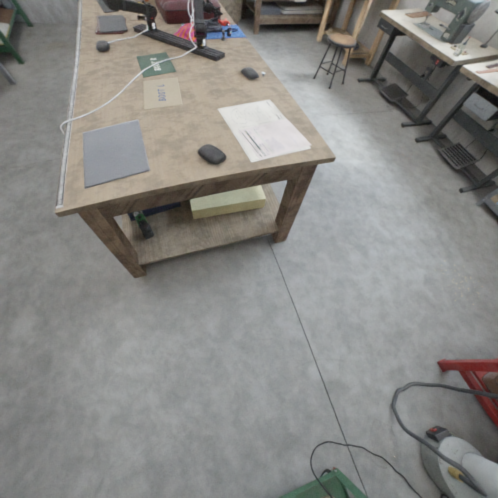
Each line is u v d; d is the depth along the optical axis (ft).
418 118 8.786
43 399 4.139
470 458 3.667
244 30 12.378
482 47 7.091
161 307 5.141
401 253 6.157
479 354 5.022
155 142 3.487
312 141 3.713
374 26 10.633
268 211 5.759
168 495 3.650
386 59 9.601
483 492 3.252
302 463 3.956
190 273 5.547
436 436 3.937
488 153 7.796
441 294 5.668
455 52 6.704
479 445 4.250
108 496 3.608
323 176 7.238
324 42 12.351
